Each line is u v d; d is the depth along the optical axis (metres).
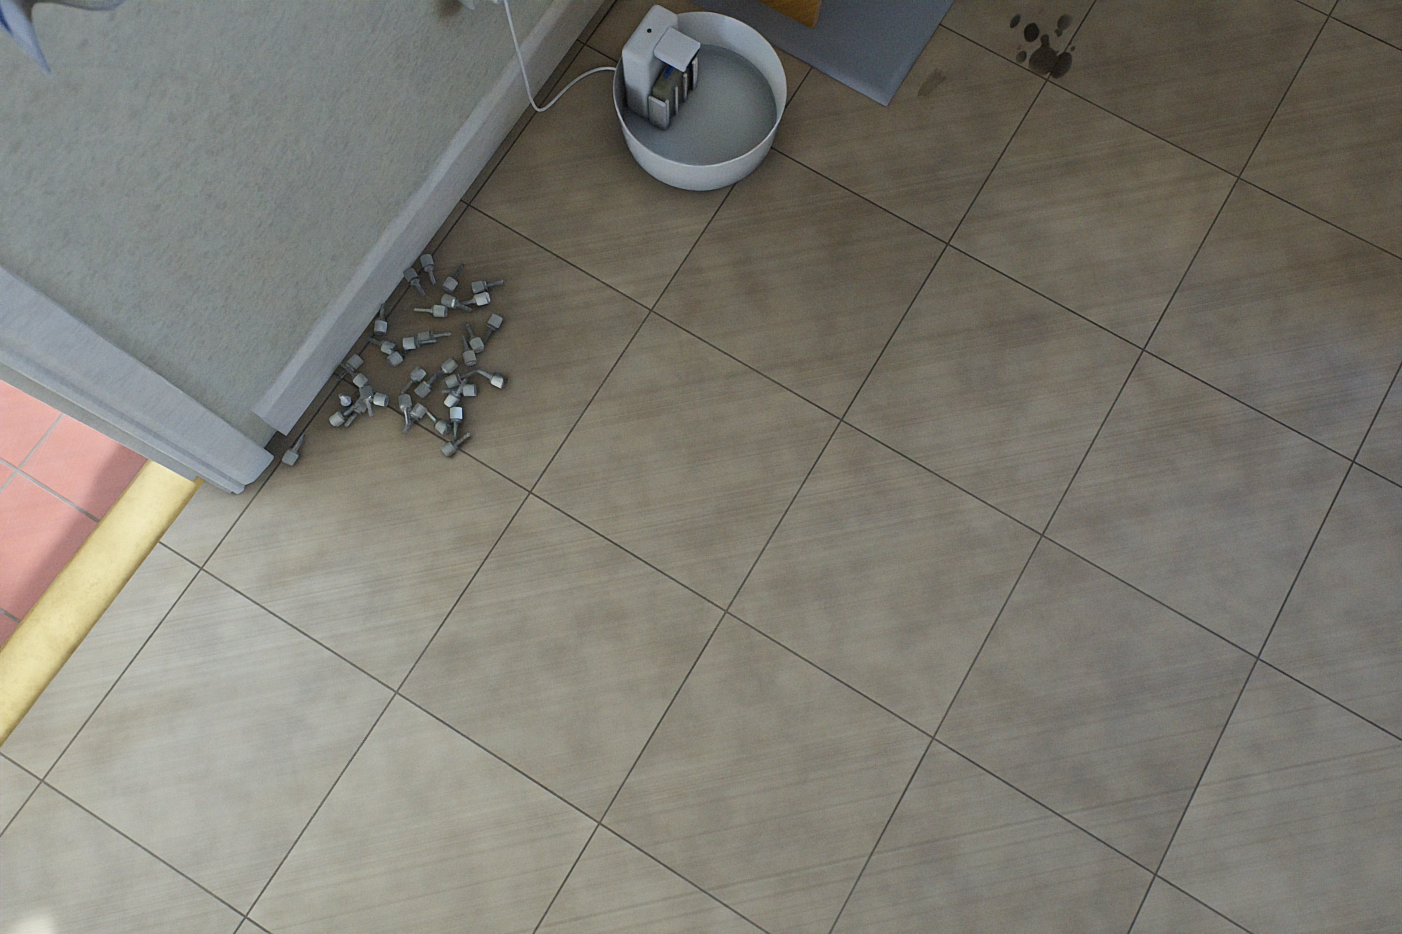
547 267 1.551
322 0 1.108
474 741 1.391
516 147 1.597
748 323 1.534
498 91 1.518
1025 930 1.345
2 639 1.416
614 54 1.636
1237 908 1.355
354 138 1.284
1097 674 1.421
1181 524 1.471
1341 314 1.548
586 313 1.535
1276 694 1.418
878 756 1.392
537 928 1.338
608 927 1.339
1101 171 1.598
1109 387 1.518
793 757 1.391
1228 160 1.605
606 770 1.384
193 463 1.324
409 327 1.526
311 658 1.414
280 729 1.392
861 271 1.556
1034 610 1.441
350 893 1.346
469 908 1.343
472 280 1.545
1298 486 1.486
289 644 1.418
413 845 1.360
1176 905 1.355
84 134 0.930
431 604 1.432
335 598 1.433
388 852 1.357
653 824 1.369
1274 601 1.448
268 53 1.078
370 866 1.353
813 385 1.513
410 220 1.476
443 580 1.440
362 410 1.484
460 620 1.428
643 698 1.406
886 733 1.399
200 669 1.409
